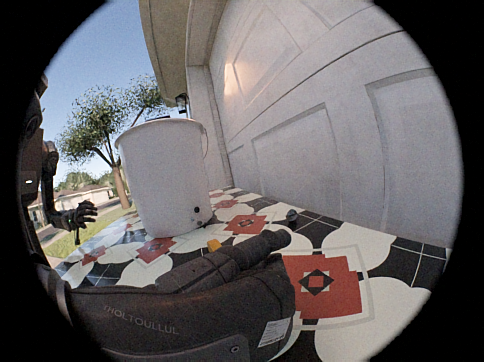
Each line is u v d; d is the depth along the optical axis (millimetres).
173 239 274
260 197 488
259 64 448
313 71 253
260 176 757
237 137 925
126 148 243
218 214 399
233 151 1110
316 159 358
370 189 212
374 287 56
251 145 750
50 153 135
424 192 81
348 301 61
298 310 77
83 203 214
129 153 244
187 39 745
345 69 172
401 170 134
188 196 305
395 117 119
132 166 250
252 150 755
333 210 335
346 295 69
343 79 191
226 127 1132
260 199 463
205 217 346
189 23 551
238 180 1157
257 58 442
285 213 304
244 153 896
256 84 526
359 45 103
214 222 342
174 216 284
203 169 367
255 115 617
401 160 131
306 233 201
